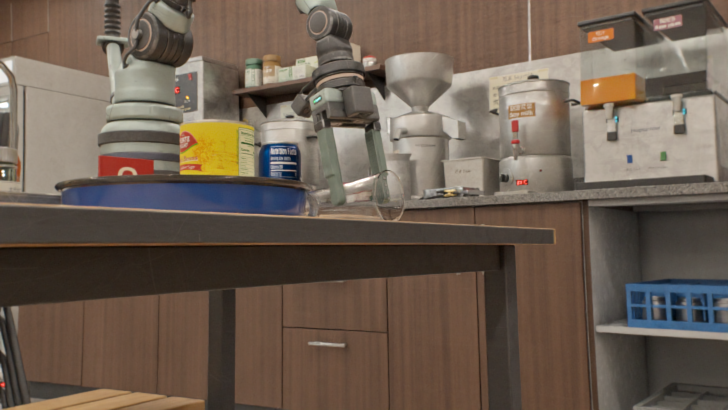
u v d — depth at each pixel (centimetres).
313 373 290.2
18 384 196.9
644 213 282.3
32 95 416.2
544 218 241.5
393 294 271.8
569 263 236.3
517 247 246.1
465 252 107.3
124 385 350.2
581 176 297.4
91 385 363.0
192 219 56.6
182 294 333.0
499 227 103.0
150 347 342.2
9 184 79.9
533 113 263.2
